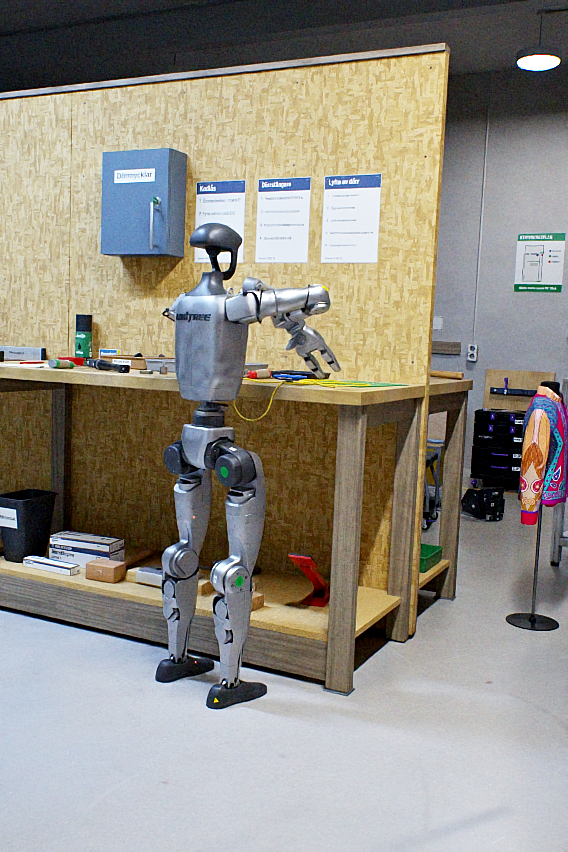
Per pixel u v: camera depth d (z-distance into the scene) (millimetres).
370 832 1838
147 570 2997
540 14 5227
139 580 2987
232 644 2411
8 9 5564
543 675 2751
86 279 3522
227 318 2332
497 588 3705
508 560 4192
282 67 3057
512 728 2363
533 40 5731
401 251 2927
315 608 2812
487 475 6171
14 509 3153
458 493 3463
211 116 3210
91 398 3557
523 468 3105
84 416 3581
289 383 2548
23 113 3601
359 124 2959
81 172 3493
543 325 6392
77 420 3598
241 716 2367
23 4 5466
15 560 3197
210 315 2329
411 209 2901
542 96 6273
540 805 1974
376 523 3043
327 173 3024
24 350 3646
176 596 2552
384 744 2239
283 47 6079
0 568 3133
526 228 6393
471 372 6656
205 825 1838
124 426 3494
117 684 2545
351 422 2461
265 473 3224
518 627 3207
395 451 2944
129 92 3362
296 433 3154
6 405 3766
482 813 1930
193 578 2590
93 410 3557
